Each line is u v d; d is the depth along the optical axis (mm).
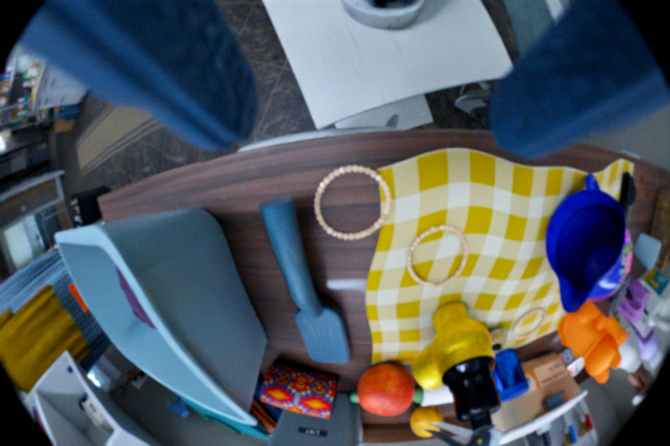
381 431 361
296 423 254
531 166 142
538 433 177
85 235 91
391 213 182
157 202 226
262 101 1087
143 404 394
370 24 253
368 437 349
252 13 871
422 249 190
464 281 195
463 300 203
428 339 232
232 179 196
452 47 251
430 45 258
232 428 302
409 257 189
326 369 290
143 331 293
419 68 278
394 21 232
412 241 188
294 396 237
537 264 172
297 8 262
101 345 490
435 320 206
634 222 104
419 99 949
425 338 232
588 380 206
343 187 182
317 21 270
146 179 217
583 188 129
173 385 204
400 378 215
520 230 165
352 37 275
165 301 117
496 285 190
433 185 167
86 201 1251
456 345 149
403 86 295
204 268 172
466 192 164
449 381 133
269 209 148
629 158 85
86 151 1501
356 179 178
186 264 149
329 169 178
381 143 164
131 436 148
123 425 169
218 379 146
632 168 84
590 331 125
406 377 218
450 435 295
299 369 289
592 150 112
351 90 312
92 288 213
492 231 171
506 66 238
